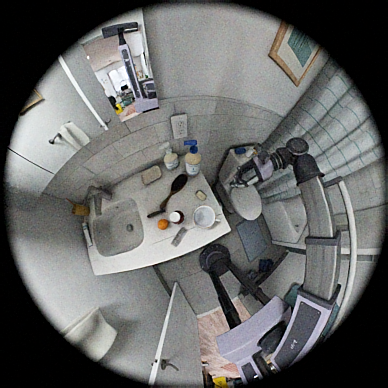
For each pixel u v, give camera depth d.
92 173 0.247
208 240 0.353
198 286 0.872
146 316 0.280
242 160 0.575
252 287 0.380
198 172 0.427
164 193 0.408
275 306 0.115
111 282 0.282
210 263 0.895
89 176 0.245
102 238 0.344
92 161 0.209
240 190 0.888
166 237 0.344
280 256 1.028
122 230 0.463
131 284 0.418
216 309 0.713
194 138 0.412
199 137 0.417
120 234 0.451
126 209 0.489
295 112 0.283
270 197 0.967
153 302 0.456
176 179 0.422
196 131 0.371
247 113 0.328
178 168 0.458
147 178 0.420
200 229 0.367
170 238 0.345
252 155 0.607
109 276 0.298
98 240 0.310
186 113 0.262
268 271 0.844
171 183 0.427
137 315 0.237
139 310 0.285
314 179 0.095
